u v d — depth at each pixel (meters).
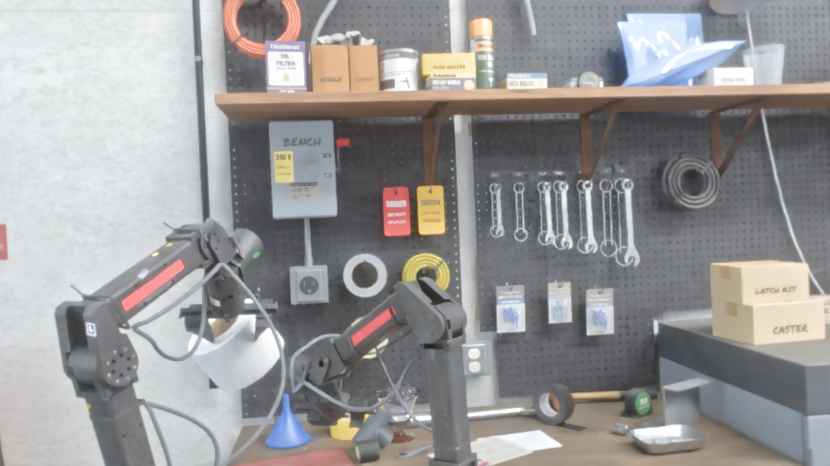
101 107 1.810
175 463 1.846
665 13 2.007
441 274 1.853
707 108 1.964
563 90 1.679
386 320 1.105
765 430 1.524
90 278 1.811
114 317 0.883
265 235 1.850
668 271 2.017
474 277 1.958
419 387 1.914
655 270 2.011
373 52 1.685
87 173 1.807
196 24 1.794
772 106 1.981
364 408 1.128
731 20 2.037
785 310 1.615
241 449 0.997
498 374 1.946
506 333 1.949
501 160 1.942
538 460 1.486
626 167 1.995
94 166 1.809
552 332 1.968
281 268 1.857
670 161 1.969
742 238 2.049
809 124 2.077
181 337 1.845
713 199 1.965
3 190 1.778
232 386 1.239
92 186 1.809
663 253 2.014
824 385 1.389
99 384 0.857
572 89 1.682
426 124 1.906
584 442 1.590
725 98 1.799
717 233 2.038
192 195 1.845
